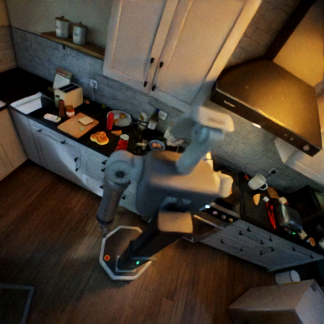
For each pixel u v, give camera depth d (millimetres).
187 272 1730
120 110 1724
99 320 1216
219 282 1757
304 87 854
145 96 1534
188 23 809
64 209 1734
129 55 1013
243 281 1846
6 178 1699
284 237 1353
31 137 1523
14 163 1675
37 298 1163
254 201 1466
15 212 1522
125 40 956
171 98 1126
